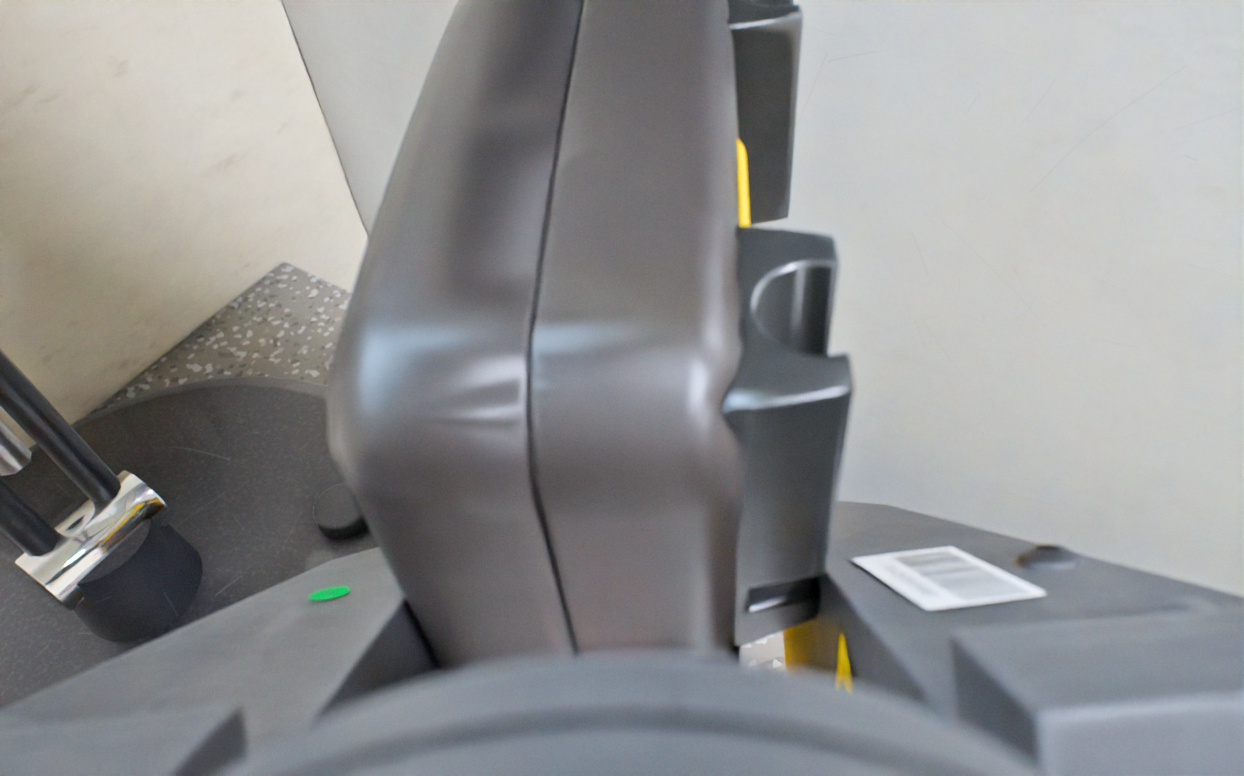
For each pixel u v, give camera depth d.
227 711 0.058
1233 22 0.171
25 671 0.240
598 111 0.095
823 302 0.087
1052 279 0.229
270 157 0.353
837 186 0.247
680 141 0.091
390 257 0.084
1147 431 0.244
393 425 0.077
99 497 0.230
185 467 0.281
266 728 0.072
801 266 0.084
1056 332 0.239
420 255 0.084
